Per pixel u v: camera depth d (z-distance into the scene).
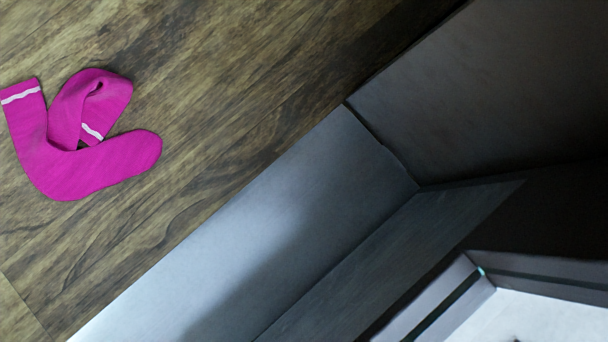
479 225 0.514
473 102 0.554
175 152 0.813
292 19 0.849
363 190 0.795
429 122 0.654
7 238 0.793
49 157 0.789
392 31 0.844
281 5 0.854
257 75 0.834
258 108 0.824
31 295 0.778
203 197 0.801
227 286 0.772
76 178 0.798
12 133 0.814
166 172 0.808
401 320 0.481
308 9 0.852
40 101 0.821
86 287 0.779
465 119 0.586
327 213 0.789
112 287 0.779
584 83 0.419
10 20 0.855
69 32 0.850
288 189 0.796
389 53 0.838
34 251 0.789
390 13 0.849
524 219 0.456
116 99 0.815
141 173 0.808
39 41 0.848
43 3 0.859
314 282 0.772
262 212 0.791
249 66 0.836
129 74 0.836
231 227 0.787
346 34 0.844
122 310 0.768
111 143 0.803
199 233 0.789
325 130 0.813
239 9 0.853
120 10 0.856
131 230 0.793
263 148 0.813
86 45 0.846
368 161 0.802
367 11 0.850
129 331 0.763
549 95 0.458
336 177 0.799
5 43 0.848
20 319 0.772
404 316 0.482
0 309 0.775
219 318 0.764
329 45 0.841
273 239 0.783
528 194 0.493
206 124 0.821
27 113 0.818
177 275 0.776
